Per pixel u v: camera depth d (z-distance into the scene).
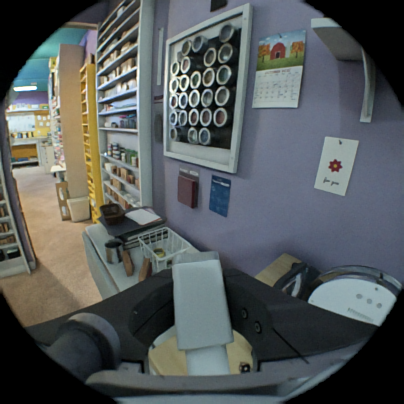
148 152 1.079
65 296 1.335
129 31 0.998
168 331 0.461
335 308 0.267
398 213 0.345
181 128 0.829
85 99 1.917
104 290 0.703
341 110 0.398
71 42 2.094
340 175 0.426
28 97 5.016
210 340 0.084
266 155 0.566
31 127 5.336
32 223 2.287
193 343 0.082
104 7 1.292
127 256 0.650
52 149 4.154
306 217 0.508
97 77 1.467
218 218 0.771
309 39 0.408
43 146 4.376
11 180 1.284
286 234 0.561
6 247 1.348
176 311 0.092
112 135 1.539
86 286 1.461
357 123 0.380
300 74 0.444
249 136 0.598
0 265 1.326
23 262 1.471
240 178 0.653
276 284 0.226
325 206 0.466
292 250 0.554
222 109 0.605
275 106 0.512
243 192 0.654
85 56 1.957
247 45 0.519
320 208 0.476
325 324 0.055
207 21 0.597
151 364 0.278
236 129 0.601
